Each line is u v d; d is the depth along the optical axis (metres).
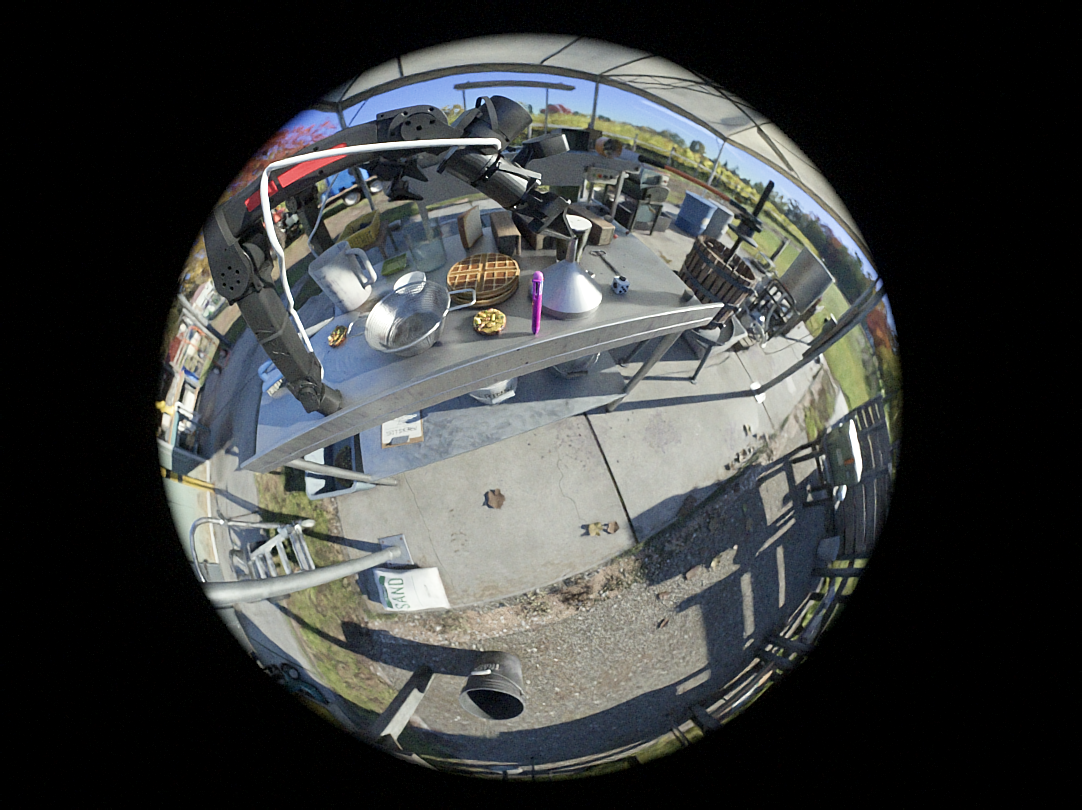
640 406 1.324
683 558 0.980
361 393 0.402
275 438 0.355
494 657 0.723
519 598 0.940
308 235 0.315
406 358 0.431
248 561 0.523
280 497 1.010
